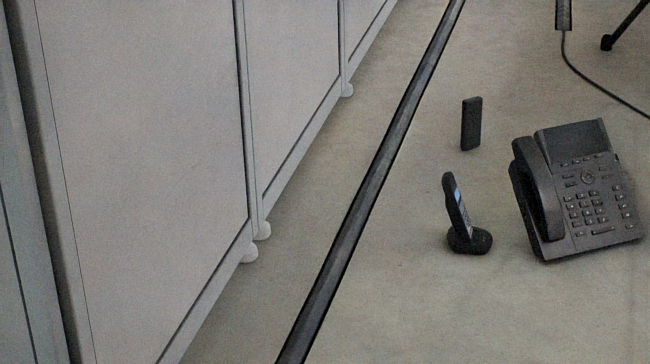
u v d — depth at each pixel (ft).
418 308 6.093
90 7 4.179
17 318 4.266
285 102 6.972
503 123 8.154
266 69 6.493
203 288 5.809
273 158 6.845
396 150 7.802
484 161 7.625
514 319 5.978
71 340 4.377
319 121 7.832
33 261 4.058
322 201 7.185
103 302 4.592
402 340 5.838
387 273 6.412
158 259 5.145
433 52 9.359
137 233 4.866
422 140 7.938
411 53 9.422
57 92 3.997
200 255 5.714
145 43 4.723
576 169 6.656
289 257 6.593
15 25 3.677
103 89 4.369
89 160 4.316
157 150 4.988
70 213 4.190
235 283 6.360
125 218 4.720
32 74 3.771
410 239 6.739
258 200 6.562
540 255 6.445
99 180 4.425
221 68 5.715
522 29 9.863
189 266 5.569
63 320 4.331
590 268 6.402
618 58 9.209
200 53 5.389
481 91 8.678
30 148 3.931
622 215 6.630
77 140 4.196
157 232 5.096
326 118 8.309
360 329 5.935
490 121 8.190
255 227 6.563
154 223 5.048
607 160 6.730
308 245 6.708
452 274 6.385
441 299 6.164
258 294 6.255
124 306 4.813
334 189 7.325
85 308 4.384
